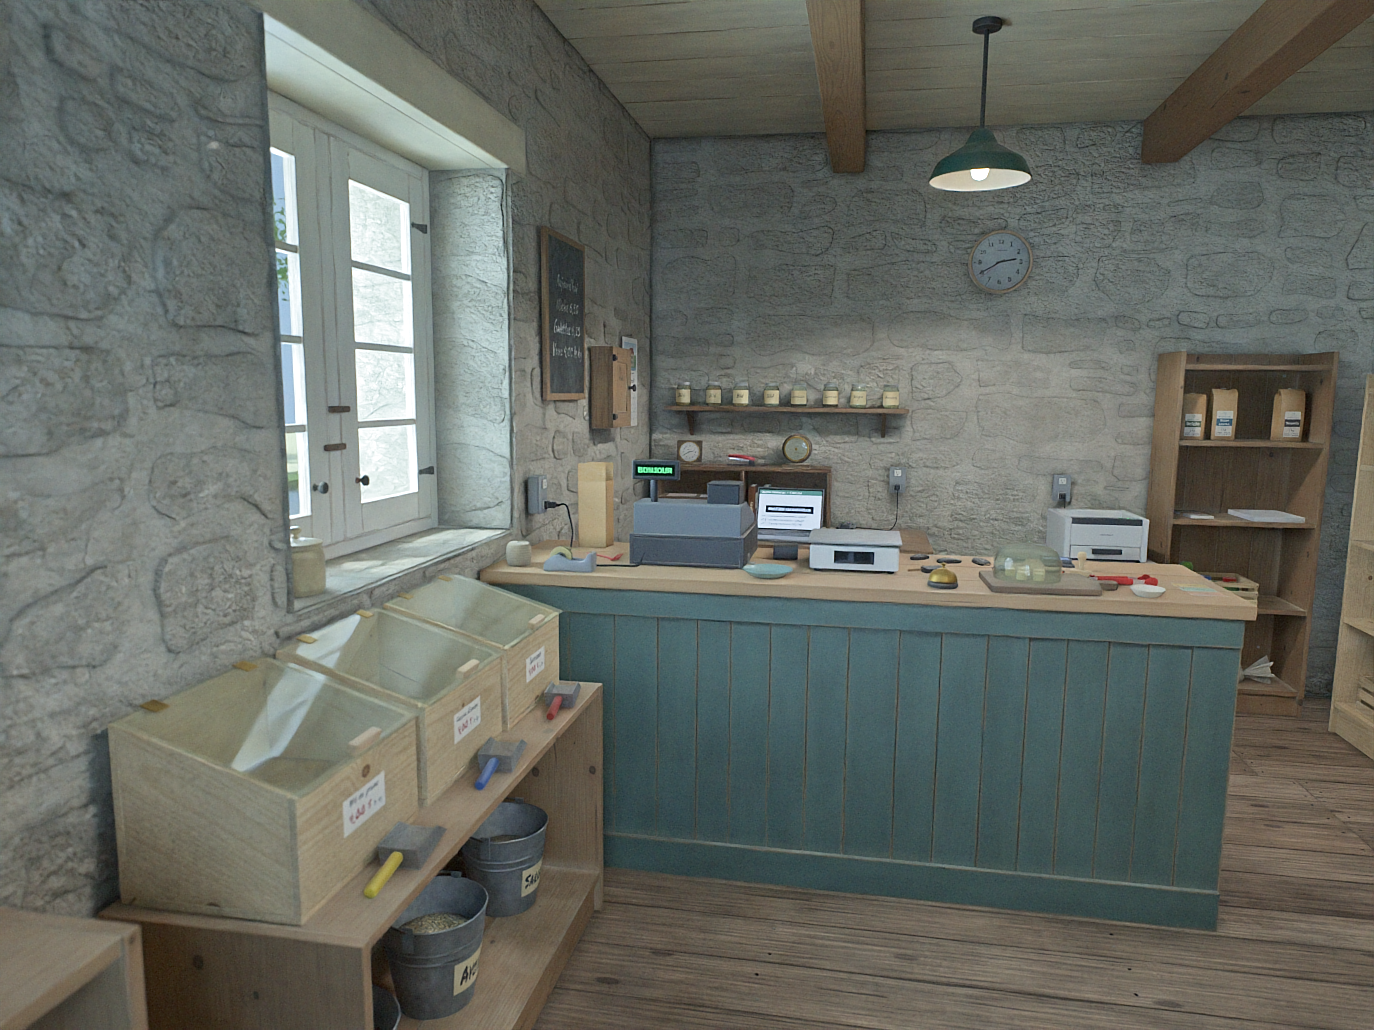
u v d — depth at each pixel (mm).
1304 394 4205
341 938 1358
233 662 1733
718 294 4838
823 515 4872
